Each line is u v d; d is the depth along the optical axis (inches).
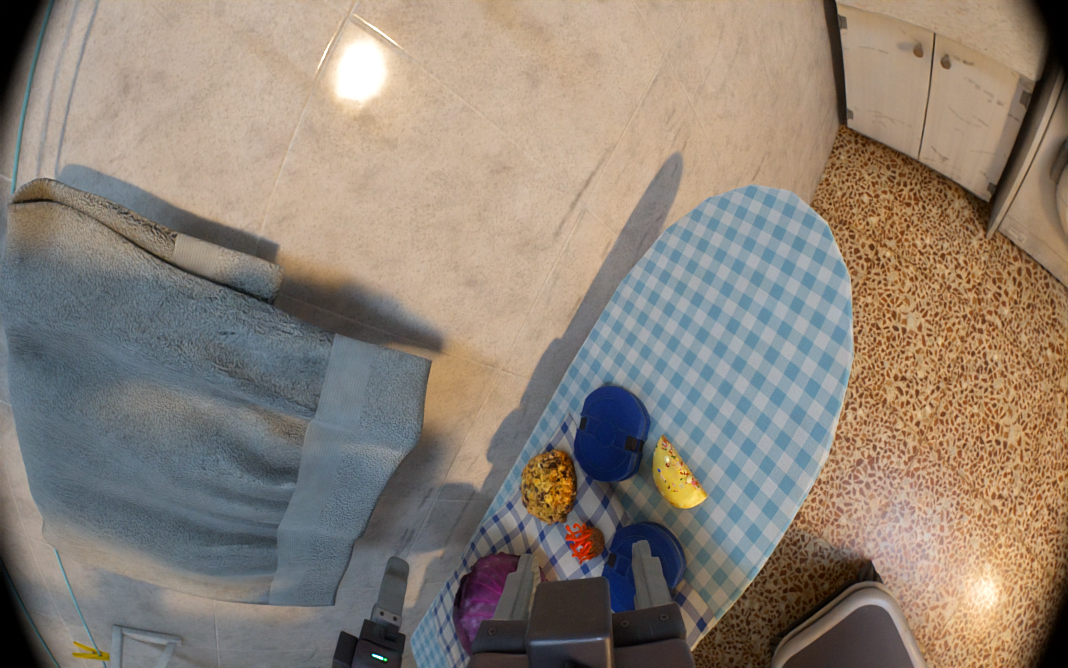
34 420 4.13
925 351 28.33
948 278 26.77
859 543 29.81
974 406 22.34
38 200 3.52
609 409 18.80
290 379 10.11
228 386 8.65
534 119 16.44
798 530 35.70
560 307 23.06
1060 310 13.22
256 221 11.47
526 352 23.13
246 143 10.04
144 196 8.10
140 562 8.29
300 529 13.12
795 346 13.97
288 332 10.30
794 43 25.13
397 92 12.59
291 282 13.35
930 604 20.93
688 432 16.79
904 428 28.91
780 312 14.74
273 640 21.31
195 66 7.61
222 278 8.88
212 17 7.22
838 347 12.54
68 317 4.72
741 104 24.46
